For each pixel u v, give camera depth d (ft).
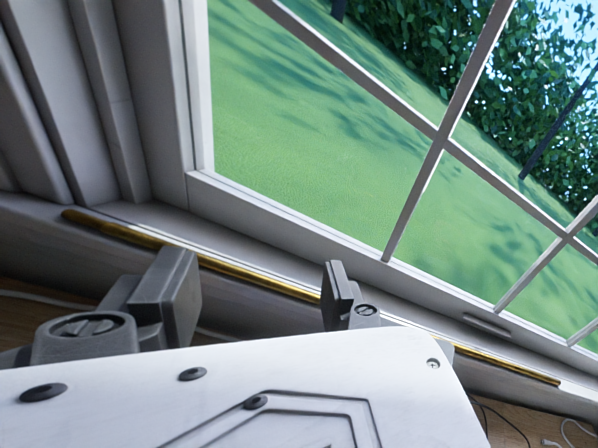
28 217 0.778
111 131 0.824
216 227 1.122
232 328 1.355
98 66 0.722
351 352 0.221
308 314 1.161
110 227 0.851
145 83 0.802
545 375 1.877
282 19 0.746
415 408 0.205
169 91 0.819
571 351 2.124
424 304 1.591
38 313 0.945
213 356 0.168
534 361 1.994
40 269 1.027
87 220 0.829
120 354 0.180
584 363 2.284
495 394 2.184
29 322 0.919
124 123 0.832
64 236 0.824
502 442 1.839
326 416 0.170
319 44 0.787
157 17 0.713
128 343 0.188
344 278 0.370
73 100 0.732
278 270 1.167
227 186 1.060
